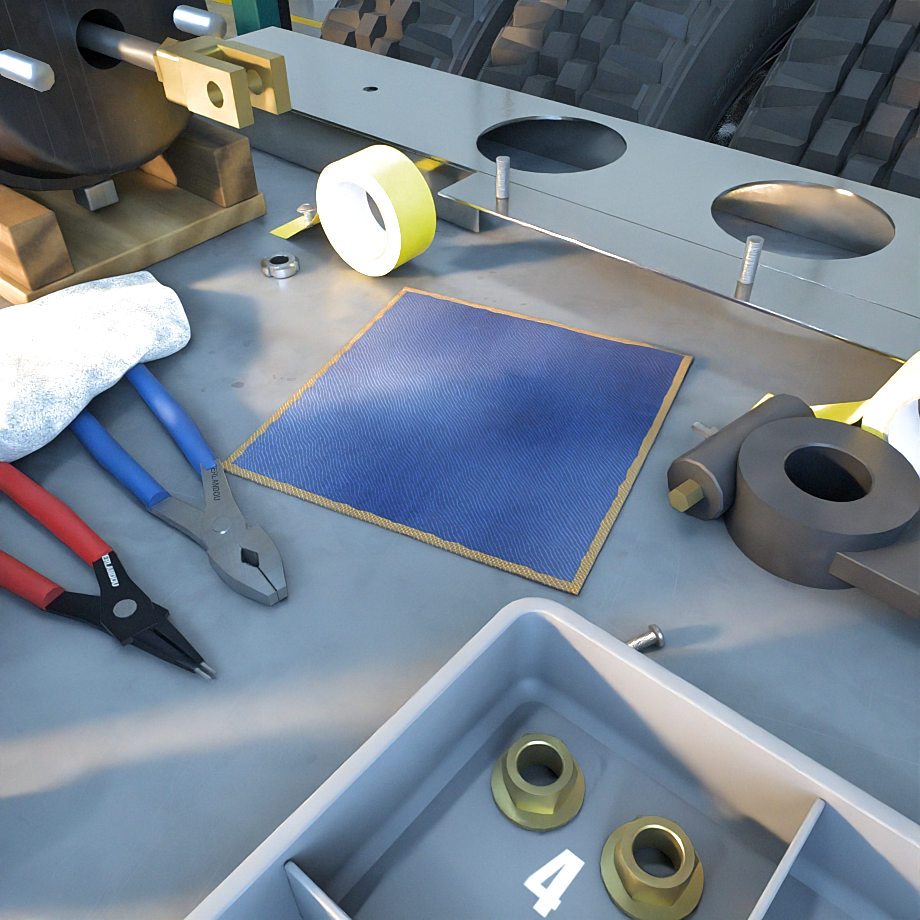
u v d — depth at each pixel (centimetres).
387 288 59.2
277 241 64.6
